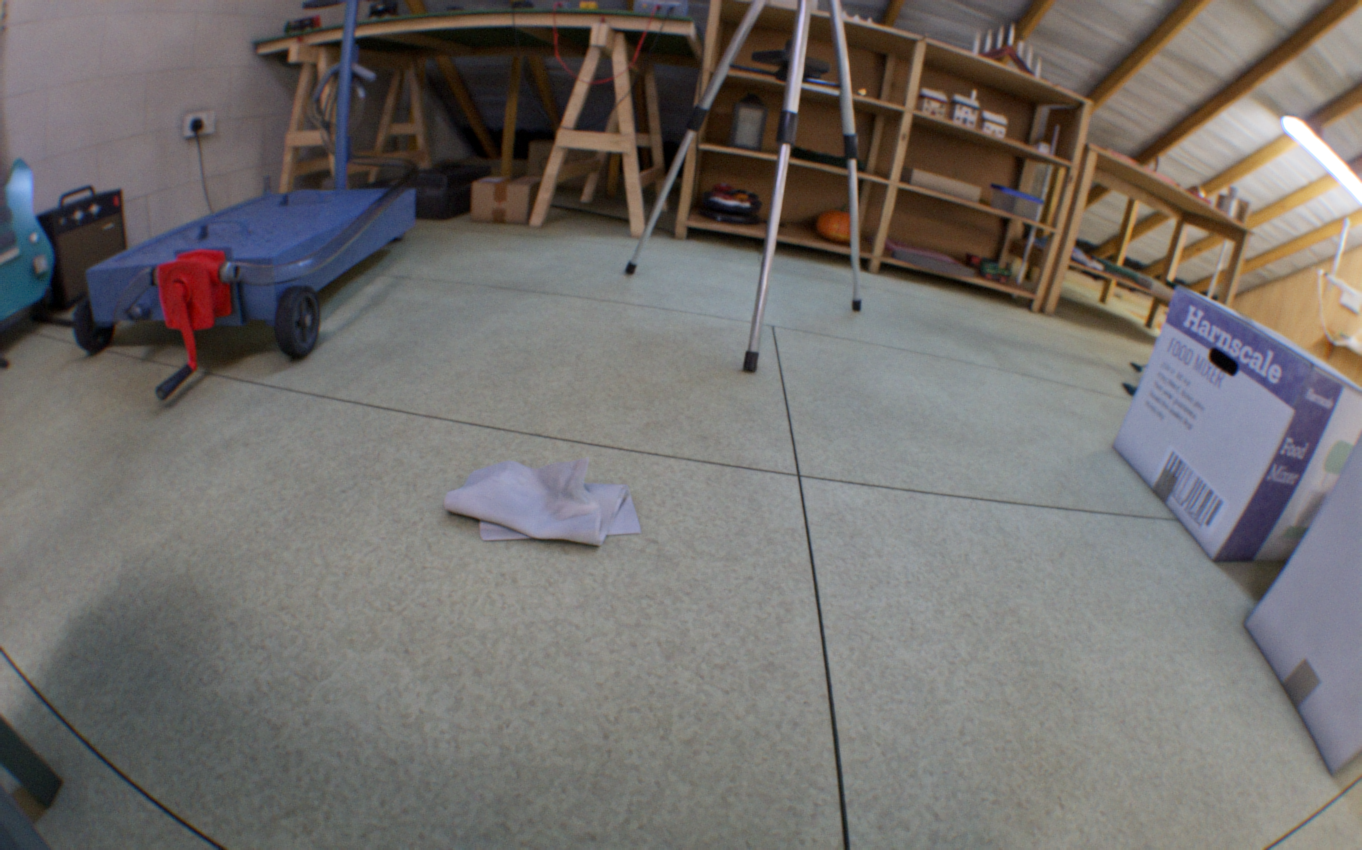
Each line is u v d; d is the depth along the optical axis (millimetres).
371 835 255
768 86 1883
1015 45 1960
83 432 491
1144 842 277
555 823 303
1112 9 1583
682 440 772
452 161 3363
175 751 237
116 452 486
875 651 483
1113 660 477
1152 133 2243
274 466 560
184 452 533
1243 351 637
